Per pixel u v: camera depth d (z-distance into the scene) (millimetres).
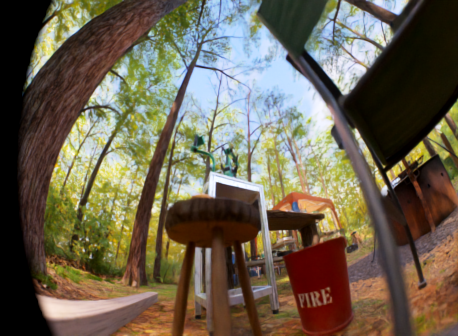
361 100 245
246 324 592
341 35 7954
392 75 192
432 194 671
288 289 1407
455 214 414
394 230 1027
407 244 820
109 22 594
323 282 381
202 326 581
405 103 224
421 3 86
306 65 282
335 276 383
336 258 408
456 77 152
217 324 180
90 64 507
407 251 652
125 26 817
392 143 354
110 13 583
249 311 354
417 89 193
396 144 364
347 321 328
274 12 353
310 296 386
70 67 314
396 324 55
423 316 133
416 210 777
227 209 287
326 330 327
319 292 375
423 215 712
